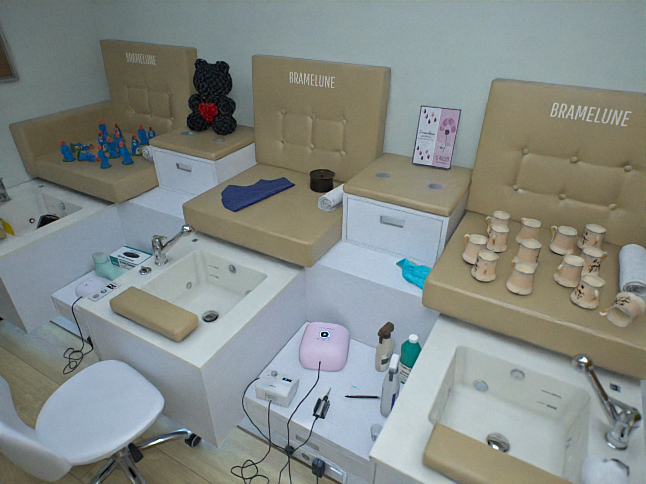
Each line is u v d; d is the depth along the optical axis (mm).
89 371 1618
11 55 2408
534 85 1638
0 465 1759
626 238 1687
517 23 1658
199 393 1516
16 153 2579
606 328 1321
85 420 1450
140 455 1521
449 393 1503
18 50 2447
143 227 2391
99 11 2720
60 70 2673
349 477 1650
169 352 1469
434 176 1912
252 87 2408
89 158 2445
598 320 1349
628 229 1670
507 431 1427
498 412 1488
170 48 2439
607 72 1591
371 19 1921
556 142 1673
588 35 1568
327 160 2217
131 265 2371
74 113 2691
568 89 1590
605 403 1168
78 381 1580
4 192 2410
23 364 2213
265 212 1950
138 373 1640
